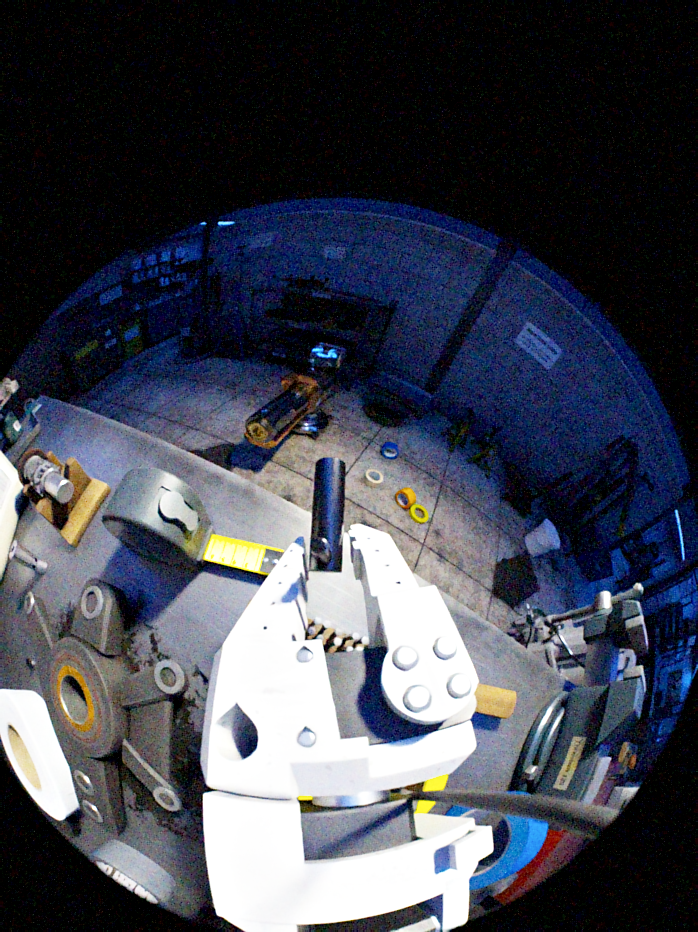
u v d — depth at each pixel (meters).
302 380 1.051
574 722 0.134
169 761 0.101
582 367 0.565
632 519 1.063
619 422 0.604
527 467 1.843
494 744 0.167
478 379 1.424
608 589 1.997
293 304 1.369
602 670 0.139
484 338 1.025
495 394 1.447
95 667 0.095
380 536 0.103
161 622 0.157
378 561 0.089
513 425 1.588
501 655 0.203
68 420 0.200
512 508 1.696
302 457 1.380
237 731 0.051
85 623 0.108
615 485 0.889
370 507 1.340
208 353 1.823
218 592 0.175
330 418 1.551
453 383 1.610
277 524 0.204
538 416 1.319
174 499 0.121
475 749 0.163
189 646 0.156
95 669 0.094
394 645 0.051
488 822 0.123
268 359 1.850
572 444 1.244
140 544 0.135
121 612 0.135
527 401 1.281
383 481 1.432
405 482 1.471
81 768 0.057
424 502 1.444
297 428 1.386
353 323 1.337
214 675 0.054
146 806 0.086
